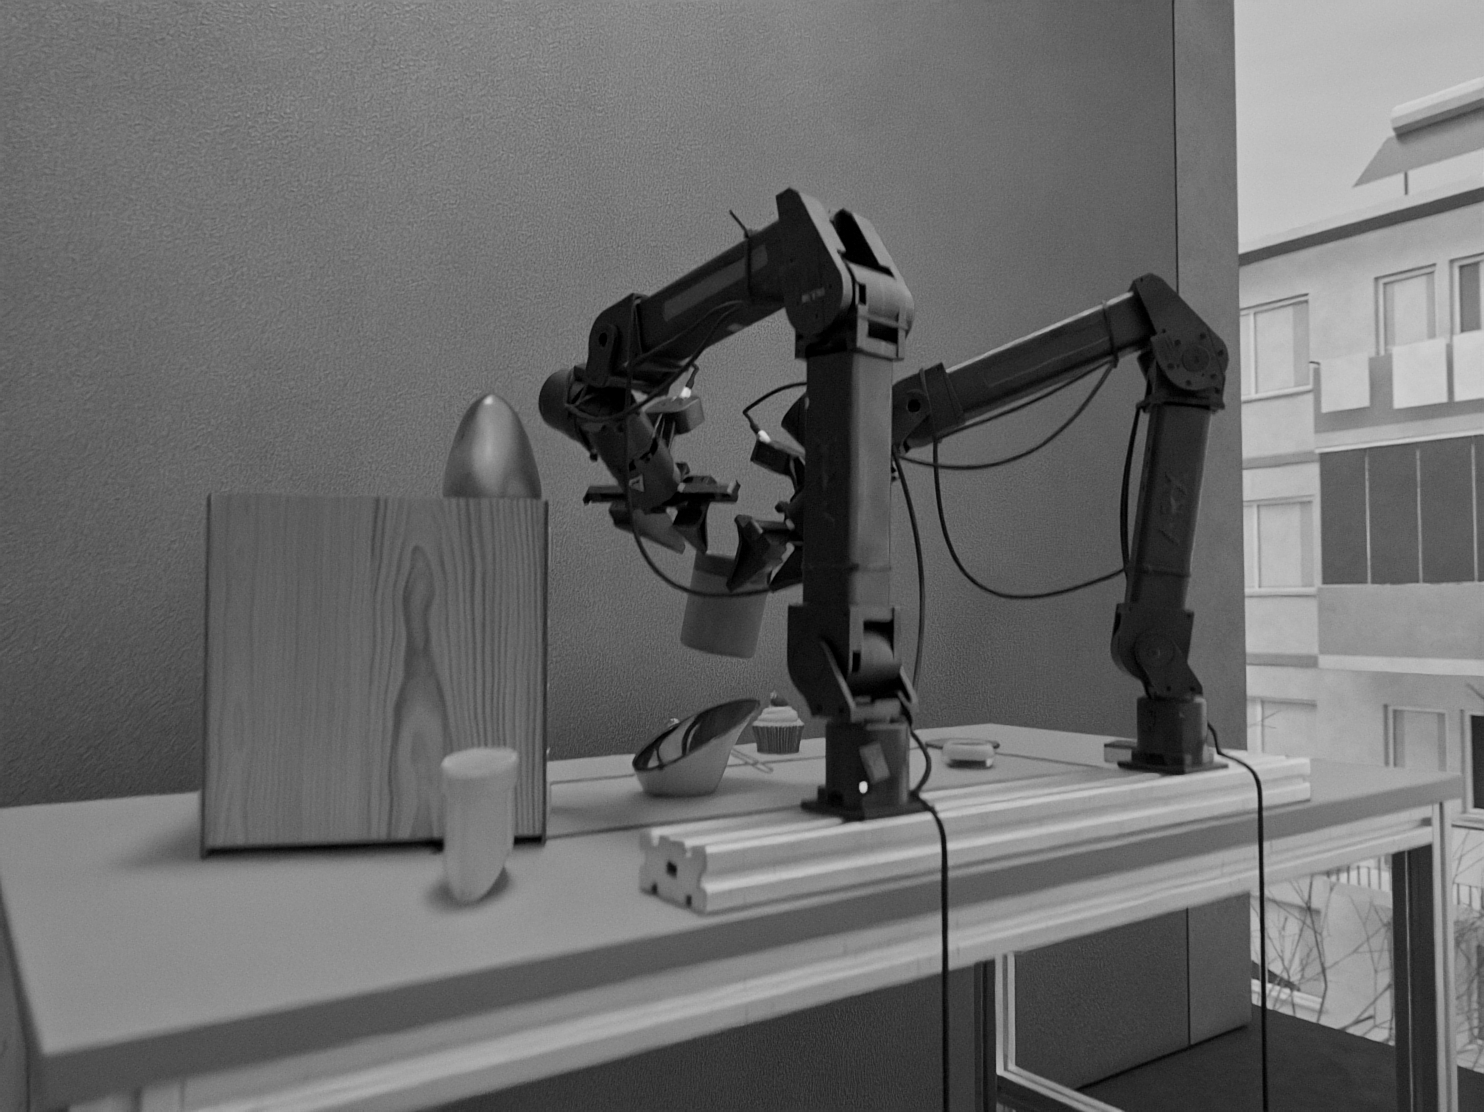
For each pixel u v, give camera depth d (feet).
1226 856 3.318
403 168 4.913
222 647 2.796
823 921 2.380
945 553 6.745
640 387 3.348
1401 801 3.891
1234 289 8.626
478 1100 4.972
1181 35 8.331
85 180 4.213
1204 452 3.347
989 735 5.477
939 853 2.641
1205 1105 7.108
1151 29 8.115
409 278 4.913
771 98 6.097
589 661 5.356
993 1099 5.738
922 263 6.713
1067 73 7.552
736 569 3.763
